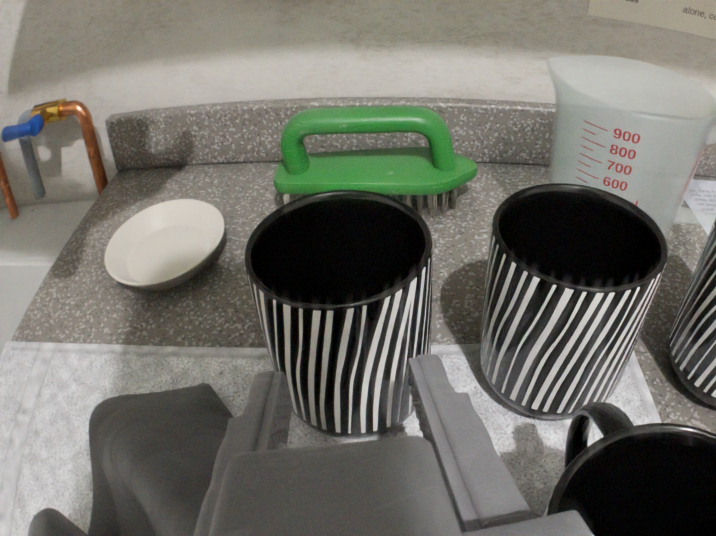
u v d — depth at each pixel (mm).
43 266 396
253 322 330
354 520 58
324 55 436
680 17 439
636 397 313
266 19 404
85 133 400
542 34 446
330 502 61
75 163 454
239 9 393
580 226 295
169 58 407
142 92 423
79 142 439
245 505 59
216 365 295
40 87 384
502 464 124
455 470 122
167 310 327
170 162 460
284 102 446
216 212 382
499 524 100
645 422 300
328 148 478
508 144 497
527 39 448
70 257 352
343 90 460
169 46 400
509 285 240
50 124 415
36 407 241
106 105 421
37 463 213
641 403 310
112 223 391
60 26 349
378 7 414
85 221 389
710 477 178
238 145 462
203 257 341
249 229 401
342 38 428
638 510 209
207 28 397
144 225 374
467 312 359
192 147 454
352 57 441
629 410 306
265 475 66
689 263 424
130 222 365
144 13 372
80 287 329
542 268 314
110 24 368
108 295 328
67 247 360
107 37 376
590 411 199
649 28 447
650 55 465
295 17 408
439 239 414
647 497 201
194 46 406
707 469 177
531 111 476
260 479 65
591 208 286
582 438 227
